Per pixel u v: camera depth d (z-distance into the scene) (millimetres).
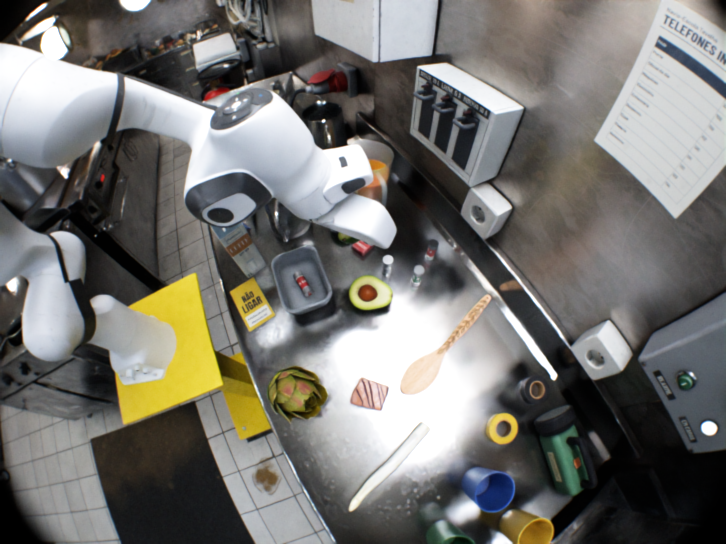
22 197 786
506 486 335
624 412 345
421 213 741
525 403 471
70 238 340
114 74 192
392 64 591
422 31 409
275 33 1303
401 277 637
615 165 264
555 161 352
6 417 852
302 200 330
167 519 834
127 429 1083
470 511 363
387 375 519
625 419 340
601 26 185
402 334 565
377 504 382
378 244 404
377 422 469
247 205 295
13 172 684
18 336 499
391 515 369
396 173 801
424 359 525
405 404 487
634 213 263
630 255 287
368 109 812
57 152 150
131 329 454
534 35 271
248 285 624
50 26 1233
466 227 610
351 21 411
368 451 439
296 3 862
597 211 318
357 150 360
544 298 489
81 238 863
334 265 656
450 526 323
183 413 1185
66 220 794
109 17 1729
